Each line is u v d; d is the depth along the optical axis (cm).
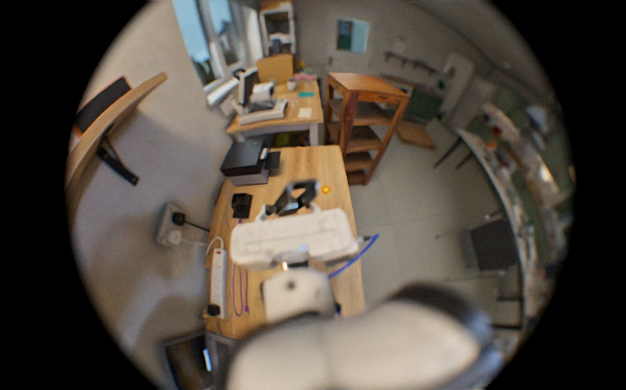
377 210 133.2
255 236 18.1
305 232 19.0
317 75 191.9
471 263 89.6
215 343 21.2
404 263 103.6
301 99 78.4
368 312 6.2
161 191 26.0
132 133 12.0
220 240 46.5
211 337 22.3
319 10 84.6
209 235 47.1
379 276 99.4
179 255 29.9
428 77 164.8
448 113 230.6
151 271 15.9
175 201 32.4
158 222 23.6
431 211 130.9
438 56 116.1
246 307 33.2
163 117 22.5
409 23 80.5
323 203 56.6
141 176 17.6
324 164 67.8
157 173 24.1
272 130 71.6
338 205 56.2
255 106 62.3
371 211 132.7
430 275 93.5
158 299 13.9
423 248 109.4
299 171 65.4
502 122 103.7
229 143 70.9
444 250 105.0
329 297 12.2
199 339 17.9
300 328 5.8
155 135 21.0
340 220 20.5
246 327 29.2
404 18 75.2
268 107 60.0
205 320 26.8
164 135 25.0
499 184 63.5
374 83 63.2
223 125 62.1
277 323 5.9
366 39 126.3
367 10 78.4
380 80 71.0
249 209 53.6
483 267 50.5
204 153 49.2
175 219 28.3
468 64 109.8
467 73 127.6
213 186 57.2
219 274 36.9
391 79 164.3
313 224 20.0
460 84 165.4
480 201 135.9
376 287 94.3
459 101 188.0
